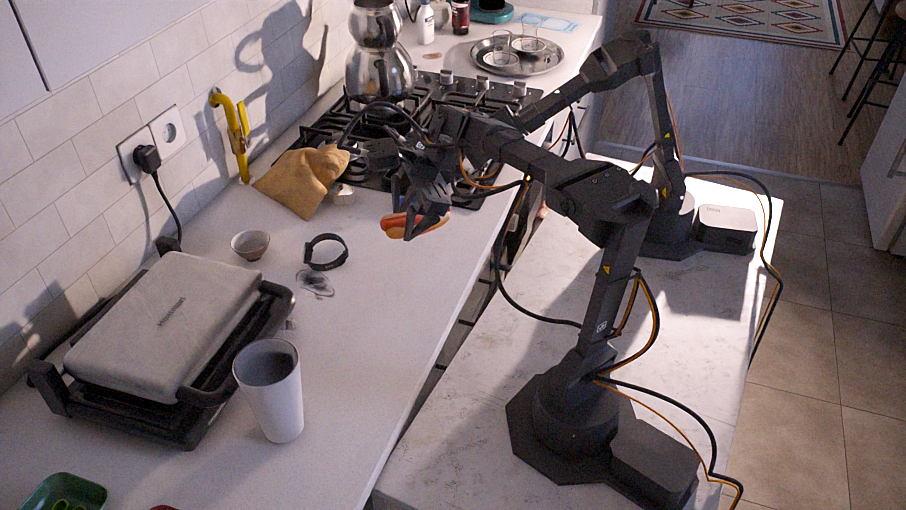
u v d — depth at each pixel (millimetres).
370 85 1655
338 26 1835
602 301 848
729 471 1979
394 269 1297
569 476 994
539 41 2066
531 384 1124
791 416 2127
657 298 1293
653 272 1350
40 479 955
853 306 2501
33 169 1034
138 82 1197
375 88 1658
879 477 1963
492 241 1392
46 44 646
